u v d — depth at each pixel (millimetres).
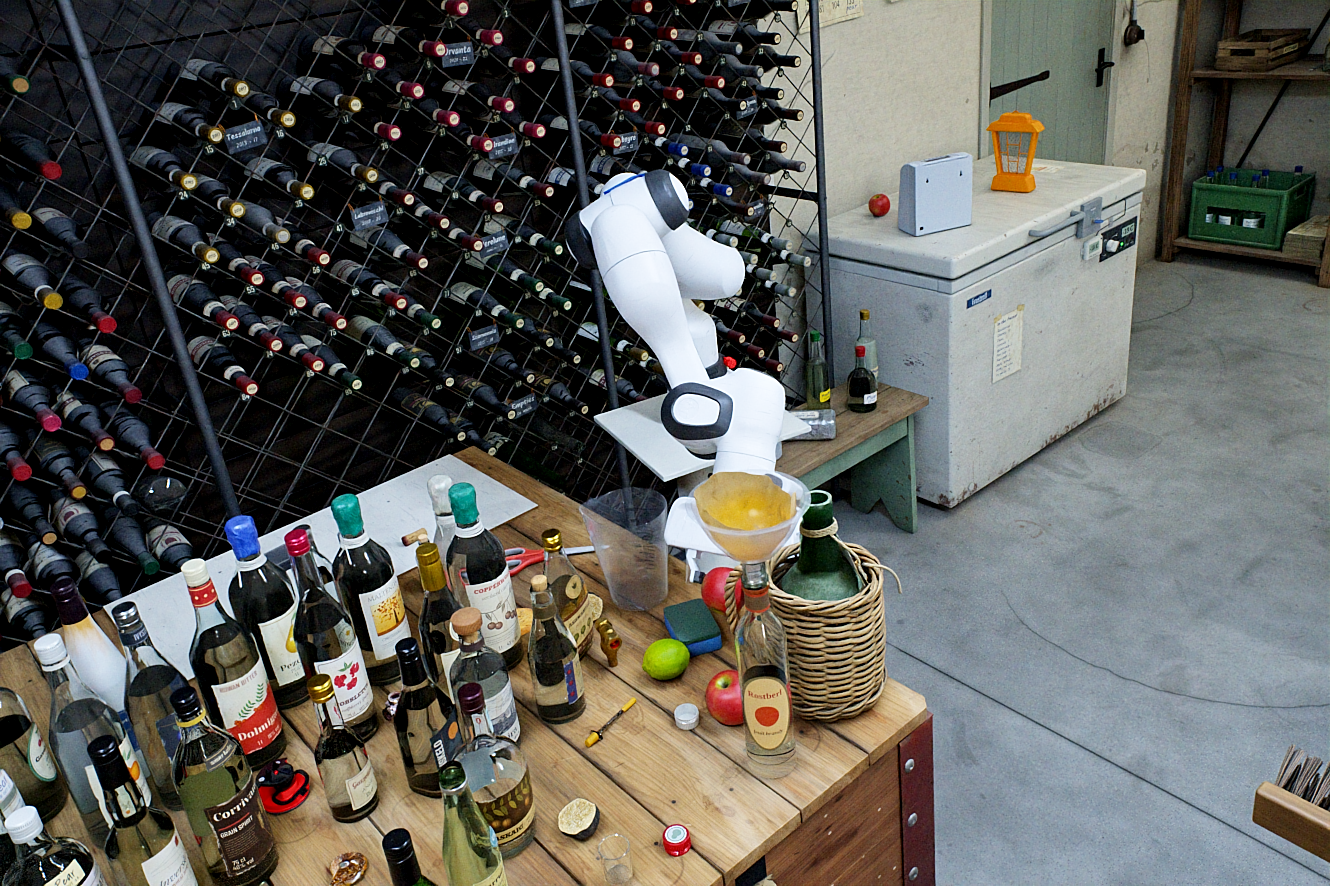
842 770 1383
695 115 3148
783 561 1494
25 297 1976
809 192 3243
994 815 2379
